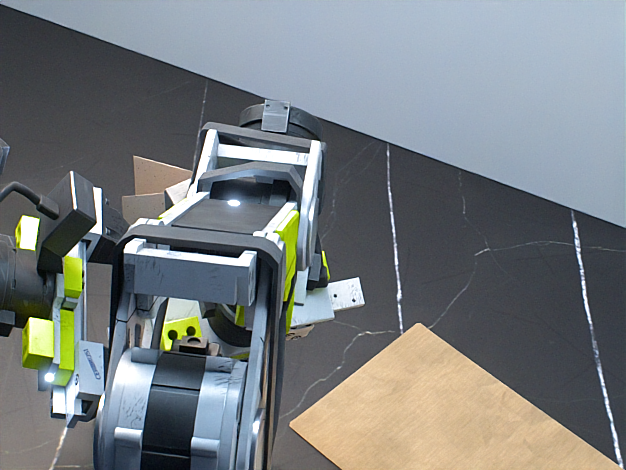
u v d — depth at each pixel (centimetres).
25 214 148.8
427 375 136.1
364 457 128.5
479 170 157.6
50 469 125.1
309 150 102.1
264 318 76.3
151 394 73.0
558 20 143.8
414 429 131.2
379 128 160.6
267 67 163.0
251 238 77.1
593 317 143.2
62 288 114.5
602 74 144.8
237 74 165.4
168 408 72.6
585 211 154.3
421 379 135.7
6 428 128.1
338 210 152.4
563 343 140.4
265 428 77.6
